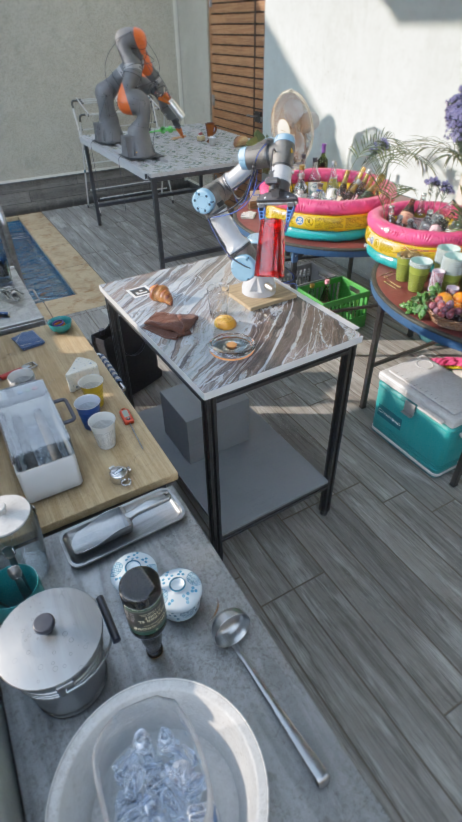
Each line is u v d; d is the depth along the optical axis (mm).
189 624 959
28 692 747
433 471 2320
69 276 4287
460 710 1557
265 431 2278
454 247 2202
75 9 4928
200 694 769
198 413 2012
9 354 1757
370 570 1957
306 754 766
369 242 2513
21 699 857
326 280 3389
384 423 2513
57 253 4723
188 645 927
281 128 3581
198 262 2132
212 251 4165
